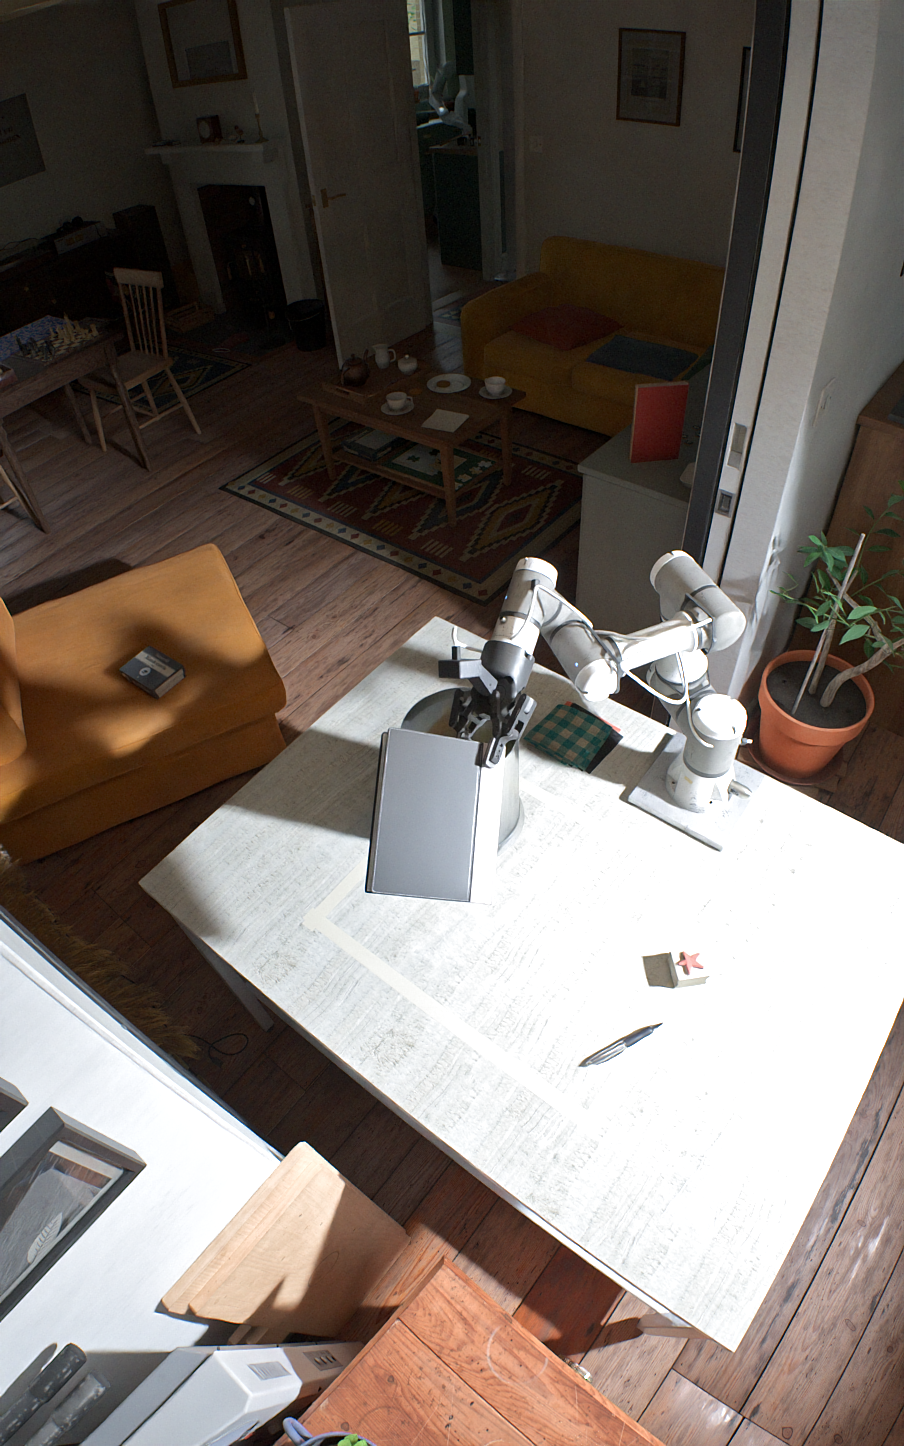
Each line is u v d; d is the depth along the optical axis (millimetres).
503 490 3503
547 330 3526
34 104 4057
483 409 3098
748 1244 943
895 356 1998
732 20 2612
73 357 3160
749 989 1174
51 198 4559
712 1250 942
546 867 1336
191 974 2058
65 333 3343
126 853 2323
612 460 2138
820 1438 1297
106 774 2065
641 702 2619
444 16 6138
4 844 2125
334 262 4025
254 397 4342
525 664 1043
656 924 1255
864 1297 1471
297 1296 1200
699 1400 1376
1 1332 636
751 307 1372
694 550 1839
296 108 3885
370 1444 753
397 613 2982
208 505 3586
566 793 1435
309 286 4720
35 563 3384
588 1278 1551
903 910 1241
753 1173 1001
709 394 1543
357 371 3220
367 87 3562
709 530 1781
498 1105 1084
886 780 2356
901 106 1125
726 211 3265
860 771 2384
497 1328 907
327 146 3595
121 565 3315
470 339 3694
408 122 3932
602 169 3473
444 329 4842
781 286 1305
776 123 1107
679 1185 999
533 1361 879
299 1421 843
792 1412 1340
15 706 2002
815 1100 1057
